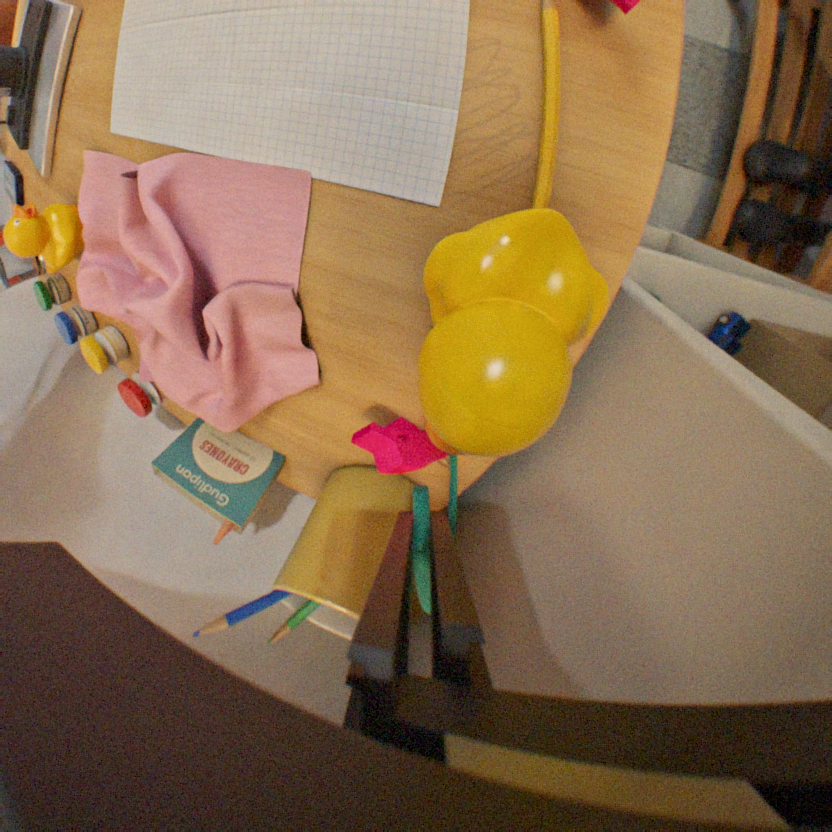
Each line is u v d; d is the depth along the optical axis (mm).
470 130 108
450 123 111
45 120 262
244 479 157
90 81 229
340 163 136
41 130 270
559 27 83
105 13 212
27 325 302
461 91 107
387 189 127
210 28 161
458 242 83
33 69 260
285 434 177
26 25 263
